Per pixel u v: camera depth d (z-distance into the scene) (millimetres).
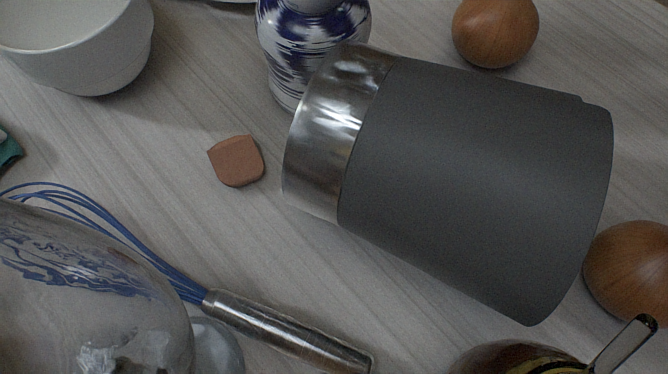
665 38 421
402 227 241
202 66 399
